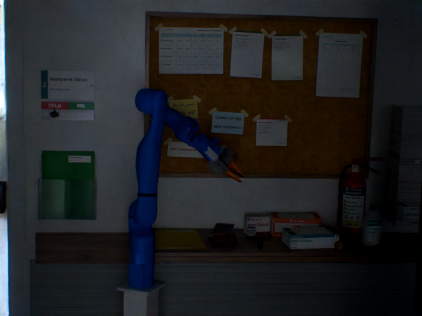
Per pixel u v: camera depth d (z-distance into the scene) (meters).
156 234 3.497
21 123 3.491
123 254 3.632
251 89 3.580
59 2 3.439
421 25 3.625
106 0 3.459
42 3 3.432
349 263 3.771
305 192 3.694
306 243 3.352
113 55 3.500
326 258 3.313
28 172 3.542
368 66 3.620
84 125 3.535
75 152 3.542
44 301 3.643
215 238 3.397
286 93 3.600
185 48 3.518
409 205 3.654
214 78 3.554
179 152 3.590
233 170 3.631
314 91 3.612
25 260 3.604
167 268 3.680
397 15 3.606
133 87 3.531
